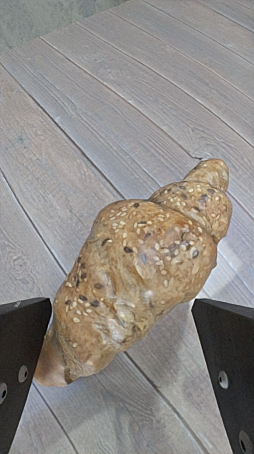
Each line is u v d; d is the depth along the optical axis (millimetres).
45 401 100
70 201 139
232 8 235
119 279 80
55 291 121
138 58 193
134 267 78
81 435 95
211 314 82
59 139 156
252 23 223
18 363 64
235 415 55
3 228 133
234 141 156
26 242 130
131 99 170
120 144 154
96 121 162
